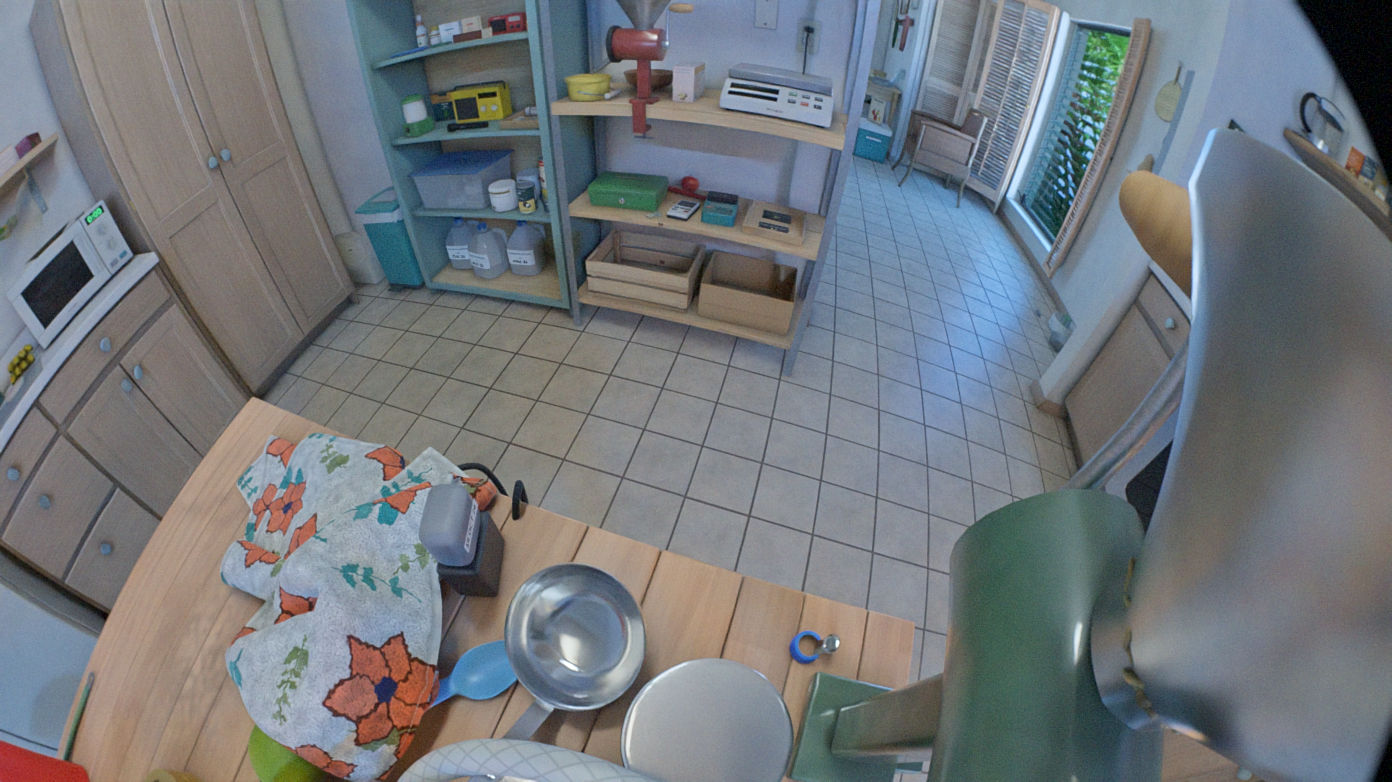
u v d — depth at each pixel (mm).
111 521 941
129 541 1024
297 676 197
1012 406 1575
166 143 796
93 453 843
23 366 617
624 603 268
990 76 2289
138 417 1011
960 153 2540
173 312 1045
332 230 2165
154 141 746
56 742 521
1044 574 89
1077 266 1853
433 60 1339
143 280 887
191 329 1141
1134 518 82
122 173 686
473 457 1487
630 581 304
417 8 1136
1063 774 56
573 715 254
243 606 287
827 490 1375
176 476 1218
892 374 1675
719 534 1304
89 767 167
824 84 886
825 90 882
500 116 1409
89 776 162
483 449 1505
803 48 989
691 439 1504
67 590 817
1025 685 78
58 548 717
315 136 1753
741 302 1538
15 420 516
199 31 645
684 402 1598
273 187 1329
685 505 1363
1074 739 59
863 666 260
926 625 1097
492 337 1843
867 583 1190
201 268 1167
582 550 318
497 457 1484
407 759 233
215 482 360
